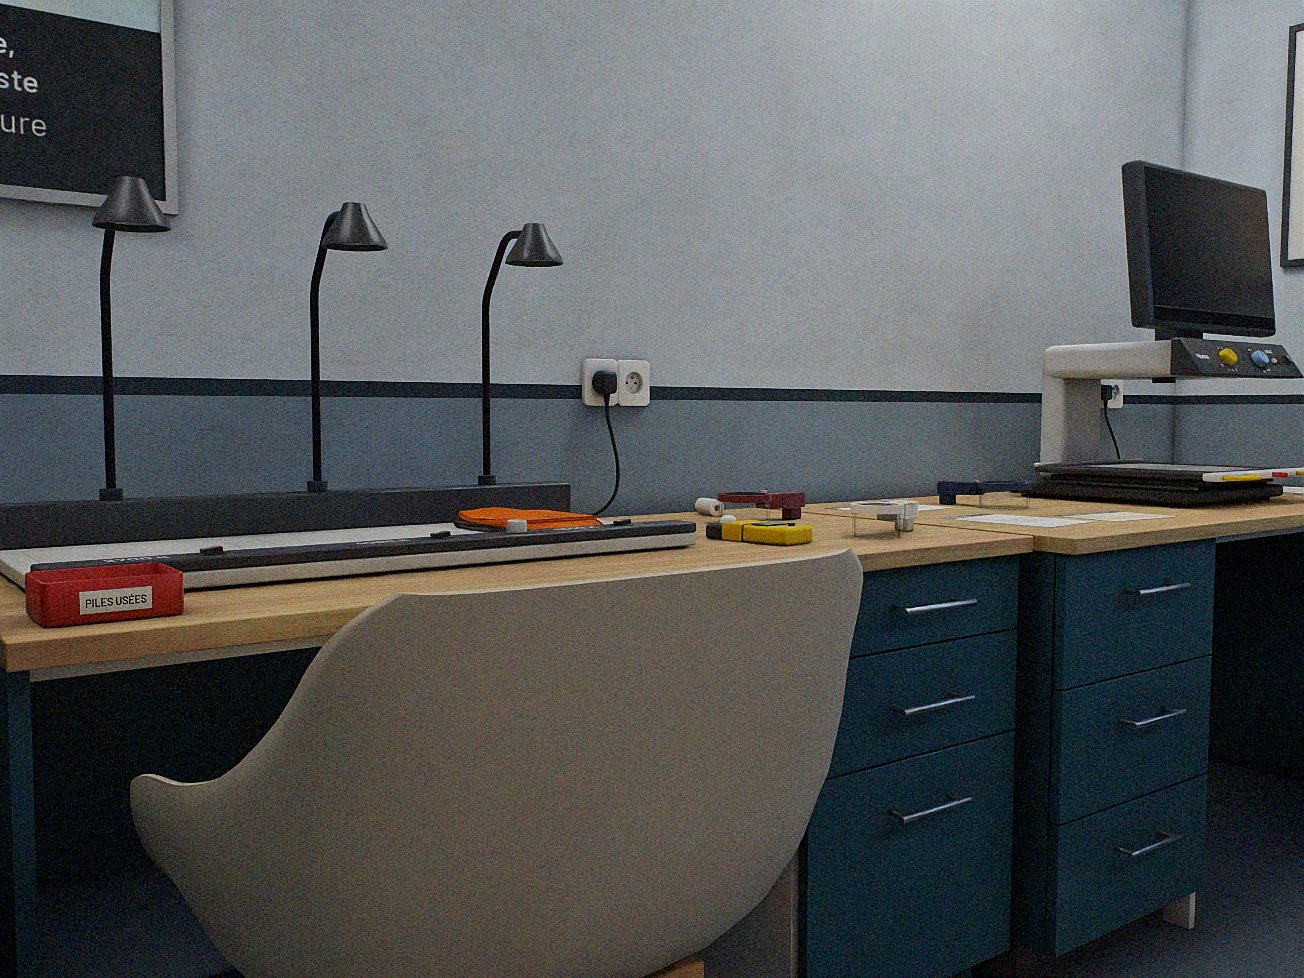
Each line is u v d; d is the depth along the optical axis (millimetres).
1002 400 2768
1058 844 1801
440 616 736
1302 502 2456
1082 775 1829
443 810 774
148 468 1625
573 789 829
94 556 1336
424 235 1854
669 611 841
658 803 883
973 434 2710
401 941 789
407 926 787
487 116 1909
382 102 1800
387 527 1672
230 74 1661
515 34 1932
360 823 754
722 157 2212
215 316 1668
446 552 1389
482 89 1901
